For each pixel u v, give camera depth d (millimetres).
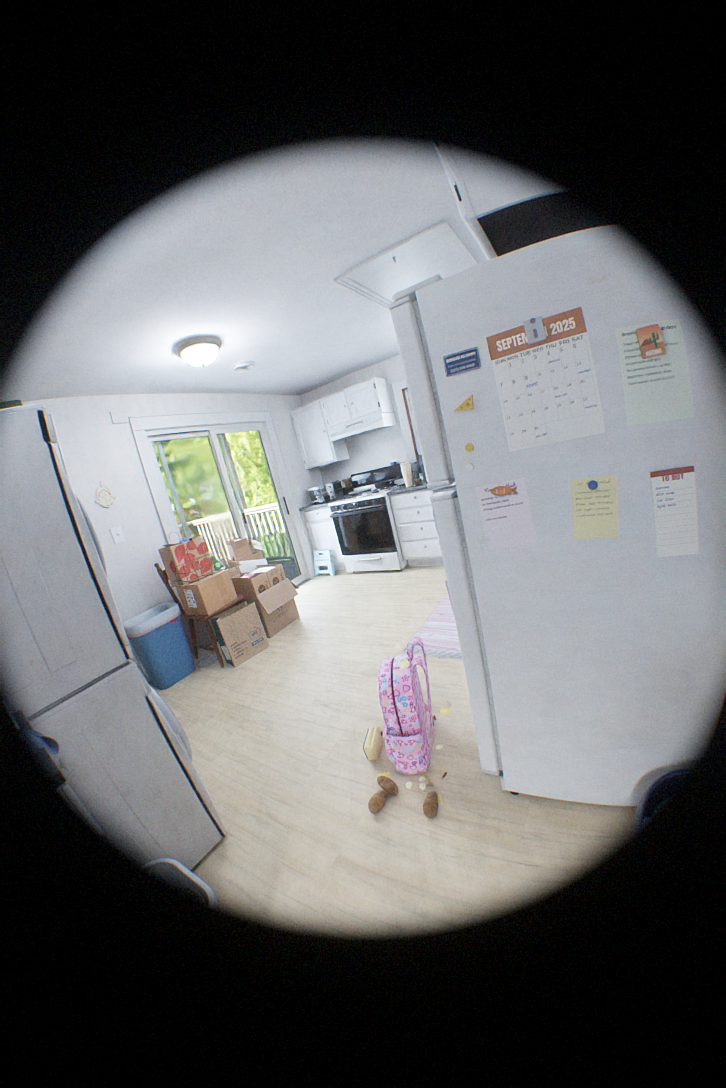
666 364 632
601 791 987
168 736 1122
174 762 1123
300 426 4444
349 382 4257
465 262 1994
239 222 1235
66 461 2367
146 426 2899
